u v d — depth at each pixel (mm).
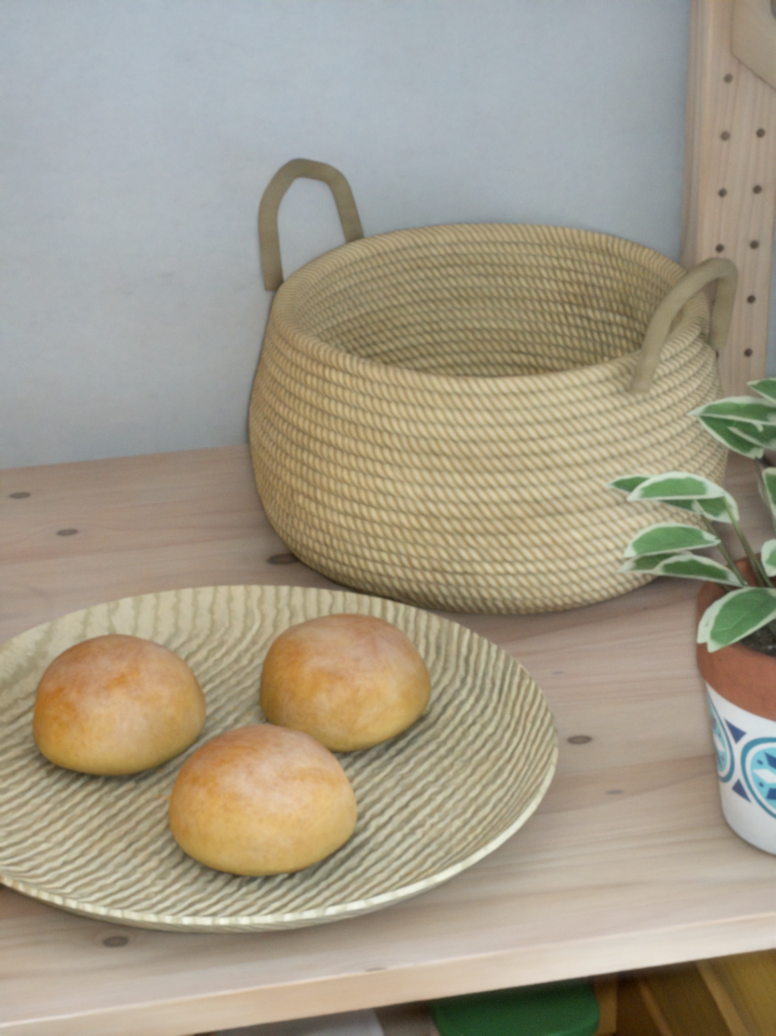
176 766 1149
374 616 1245
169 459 1448
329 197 1432
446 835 1095
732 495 1400
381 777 1140
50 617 1286
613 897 1067
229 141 1405
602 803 1131
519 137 1441
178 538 1361
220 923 1015
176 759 1155
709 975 1444
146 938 1045
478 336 1445
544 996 1559
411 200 1443
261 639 1246
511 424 1222
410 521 1236
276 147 1412
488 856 1095
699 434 1280
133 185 1404
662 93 1449
